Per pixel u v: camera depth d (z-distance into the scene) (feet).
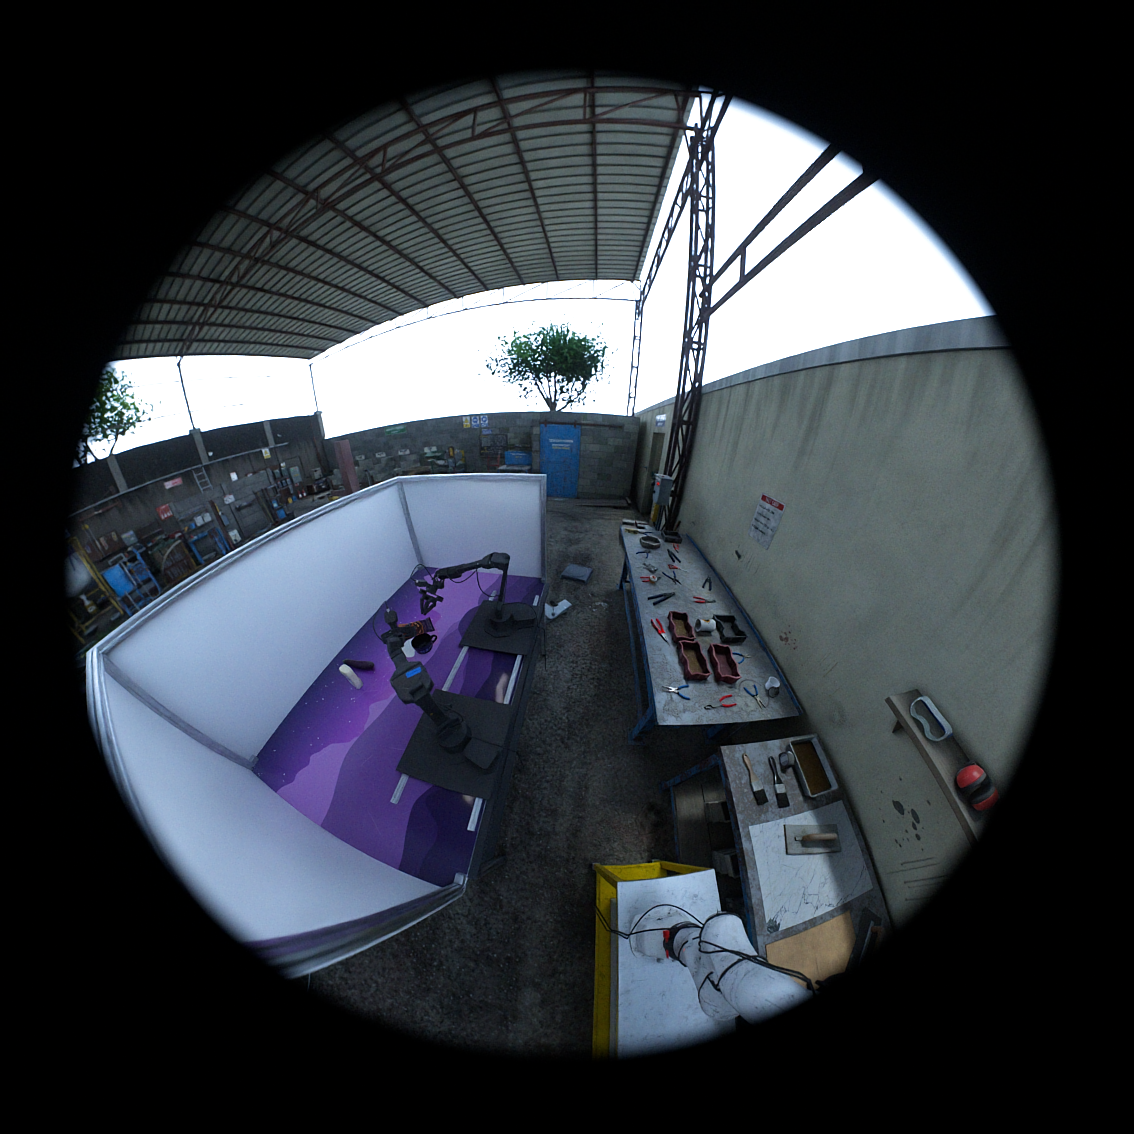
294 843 0.715
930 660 1.155
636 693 5.651
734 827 1.778
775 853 1.310
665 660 4.194
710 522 7.712
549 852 2.985
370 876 0.865
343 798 1.622
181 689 0.884
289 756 1.762
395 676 1.770
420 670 1.821
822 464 3.056
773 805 1.789
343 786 1.734
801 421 3.415
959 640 0.862
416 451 28.606
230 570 1.611
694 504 9.111
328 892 0.462
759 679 3.656
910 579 1.560
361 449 28.807
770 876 1.119
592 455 20.174
